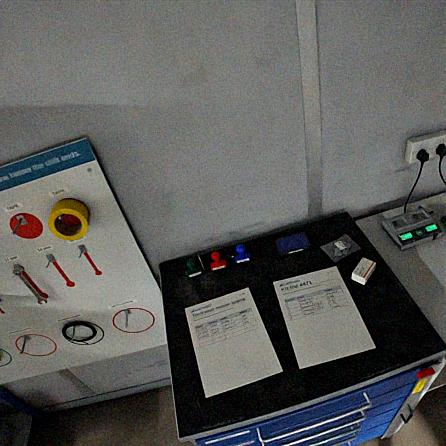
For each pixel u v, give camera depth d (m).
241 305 1.010
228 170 1.041
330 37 0.838
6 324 1.200
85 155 0.860
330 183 1.156
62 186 0.900
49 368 1.438
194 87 0.858
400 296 0.918
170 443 1.585
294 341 0.887
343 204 1.232
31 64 0.734
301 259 1.100
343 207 1.242
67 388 1.673
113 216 0.998
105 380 1.685
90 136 0.880
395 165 1.165
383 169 1.166
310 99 0.940
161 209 1.080
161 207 1.075
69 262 1.073
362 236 1.119
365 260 1.005
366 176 1.170
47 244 1.010
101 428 1.696
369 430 1.141
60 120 0.834
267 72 0.870
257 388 0.812
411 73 0.946
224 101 0.899
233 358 0.885
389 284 0.956
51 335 1.291
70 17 0.692
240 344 0.913
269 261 1.121
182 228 1.147
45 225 0.965
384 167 1.161
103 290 1.186
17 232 0.958
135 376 1.712
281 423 0.829
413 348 0.797
